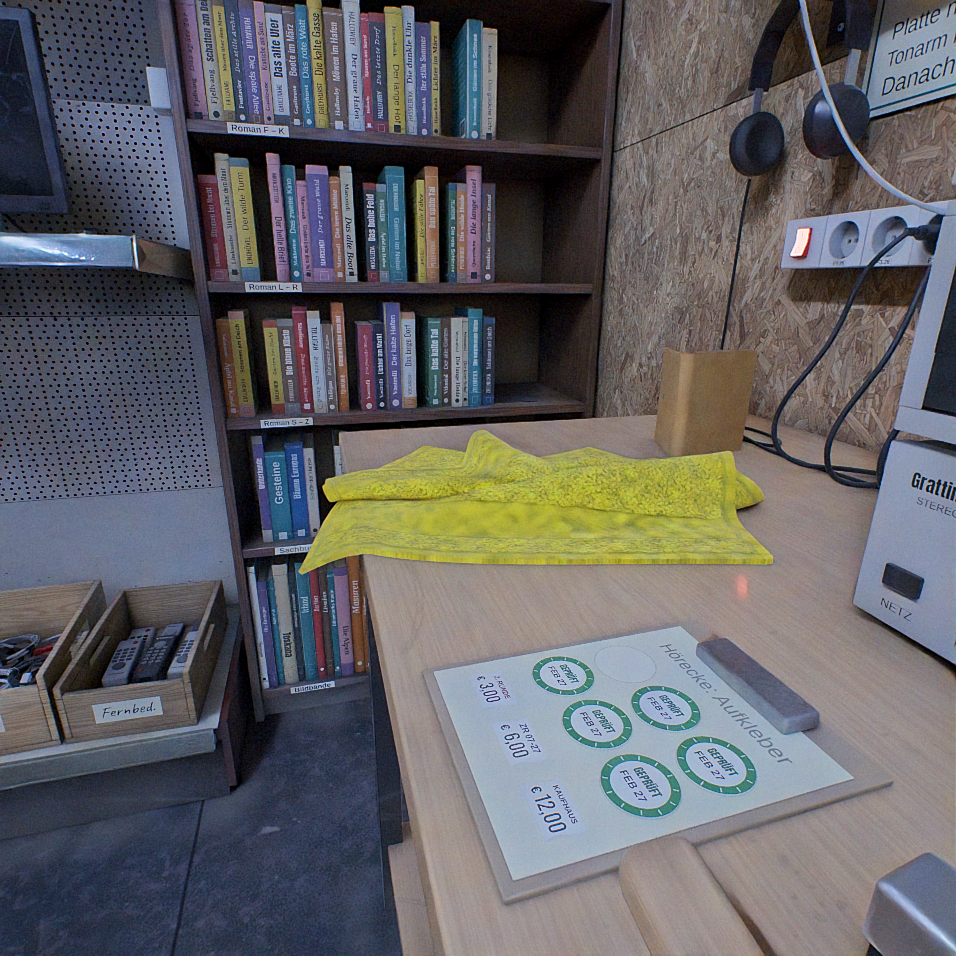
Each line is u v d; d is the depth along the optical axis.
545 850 0.197
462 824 0.210
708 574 0.392
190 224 1.038
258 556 1.262
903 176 0.630
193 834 1.102
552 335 1.506
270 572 1.343
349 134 1.063
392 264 1.182
